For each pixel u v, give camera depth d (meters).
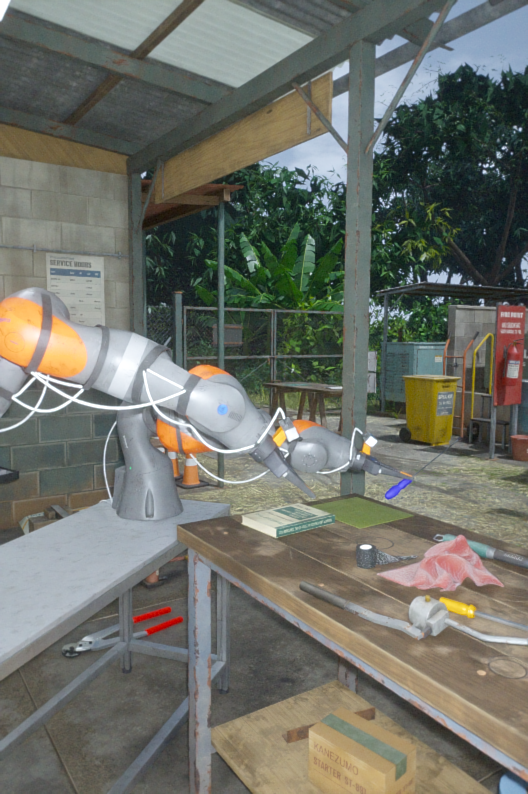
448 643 1.101
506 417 8.134
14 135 4.291
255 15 2.902
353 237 2.604
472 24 2.652
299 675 2.562
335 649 1.231
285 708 1.969
